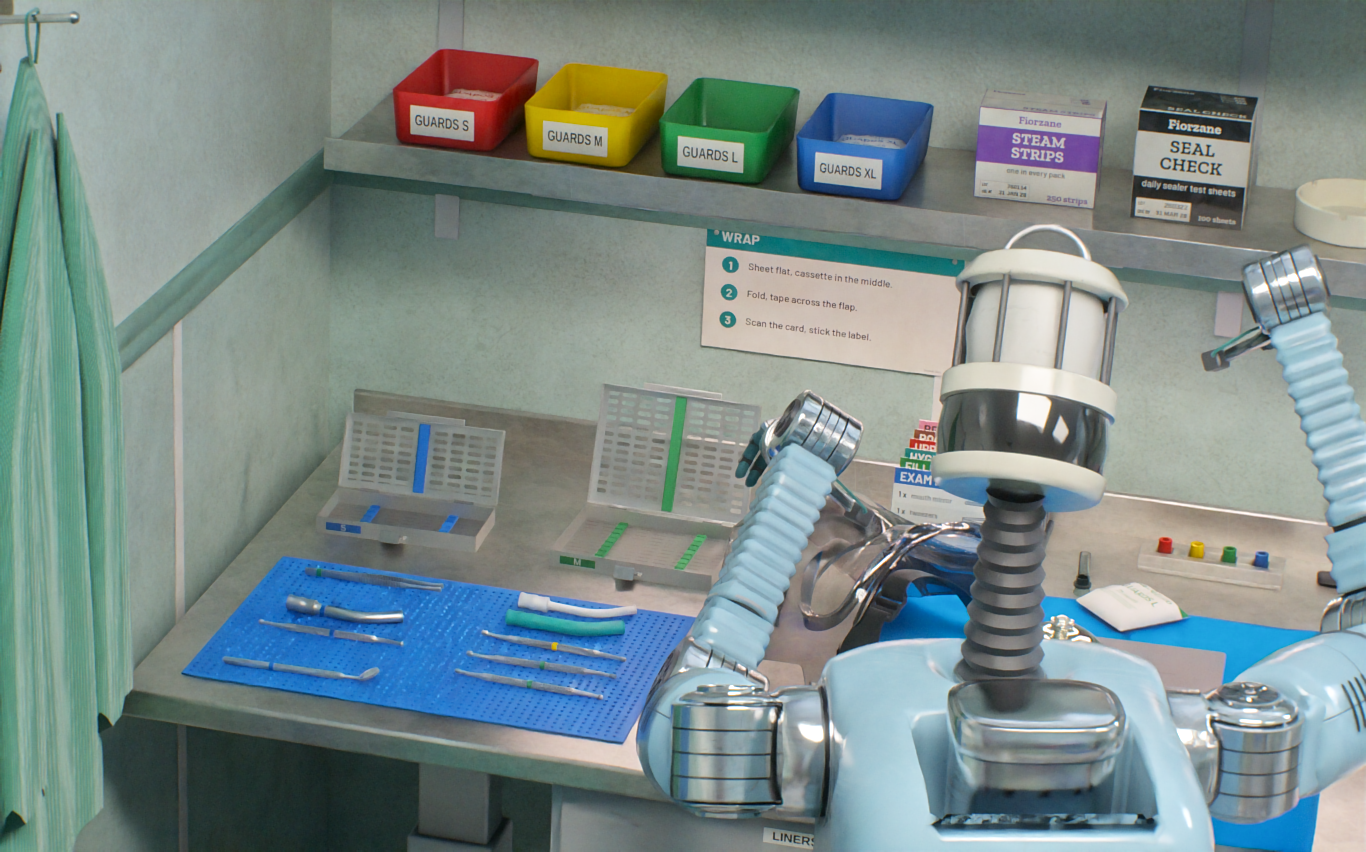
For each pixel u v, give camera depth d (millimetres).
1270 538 3940
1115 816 2696
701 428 3923
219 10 3717
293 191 4006
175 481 3768
